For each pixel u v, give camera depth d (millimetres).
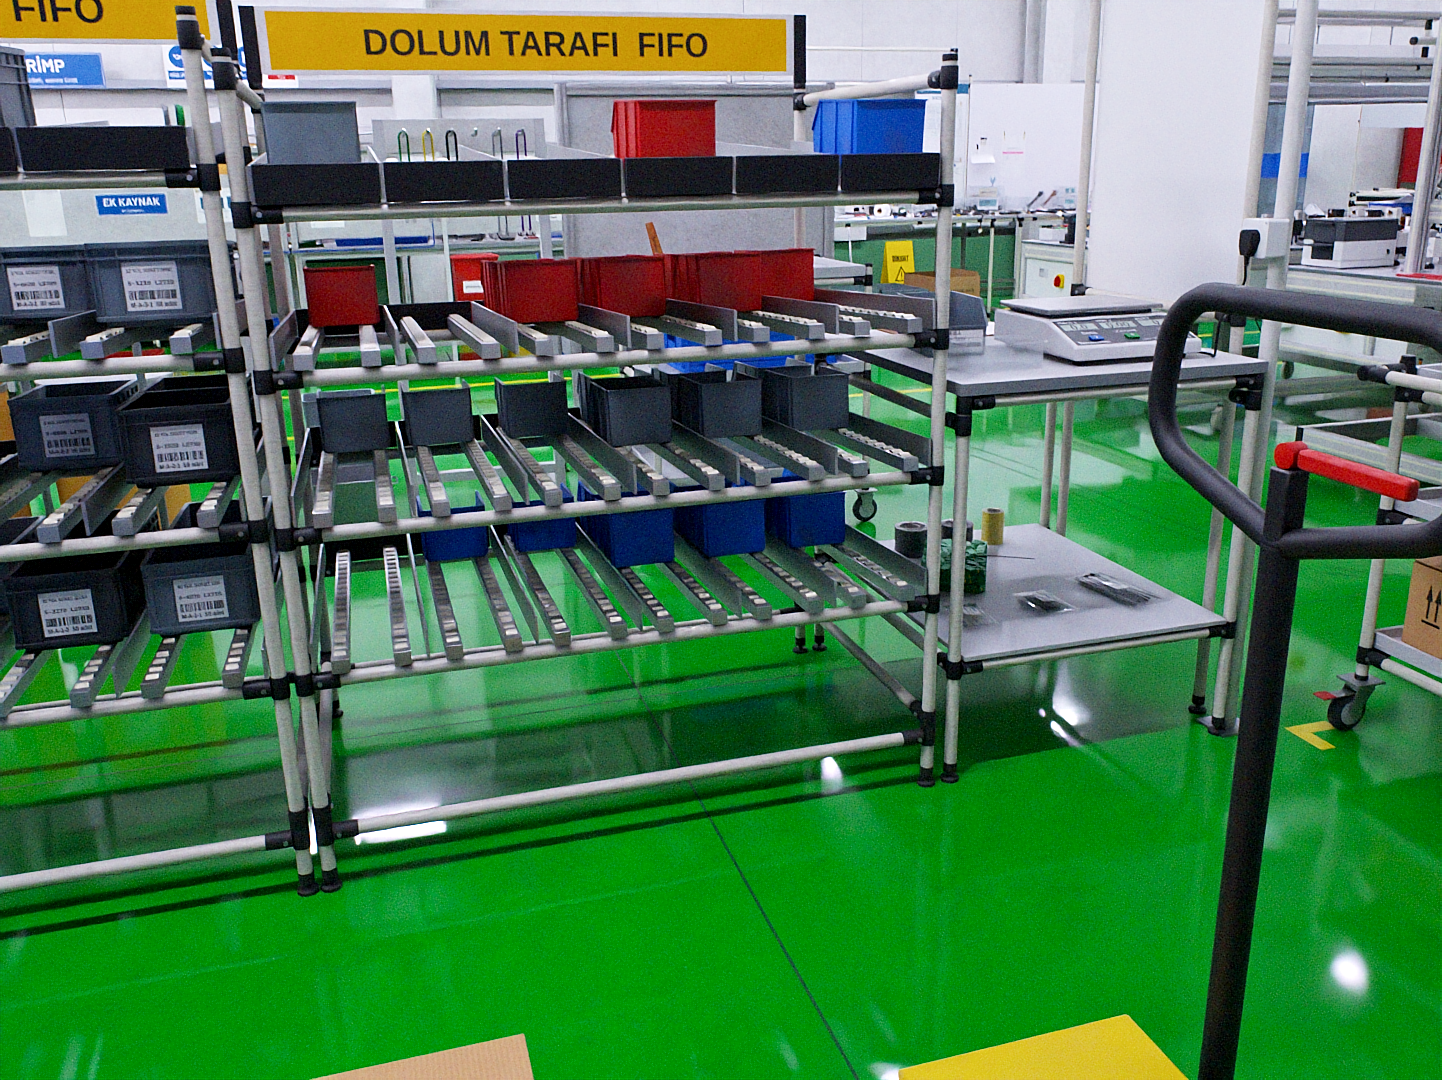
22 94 2021
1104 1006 1971
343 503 4614
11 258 2354
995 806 2588
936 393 2420
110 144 1870
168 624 2338
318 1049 1908
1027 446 5840
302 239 7917
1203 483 1135
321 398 2655
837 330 2320
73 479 3879
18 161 1852
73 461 2476
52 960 2139
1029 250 6696
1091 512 4728
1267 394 2672
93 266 2137
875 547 2770
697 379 2899
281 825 2568
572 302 2529
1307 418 6339
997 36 11746
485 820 2572
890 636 3529
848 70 11411
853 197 2251
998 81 11709
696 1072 1844
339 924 2225
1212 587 2906
